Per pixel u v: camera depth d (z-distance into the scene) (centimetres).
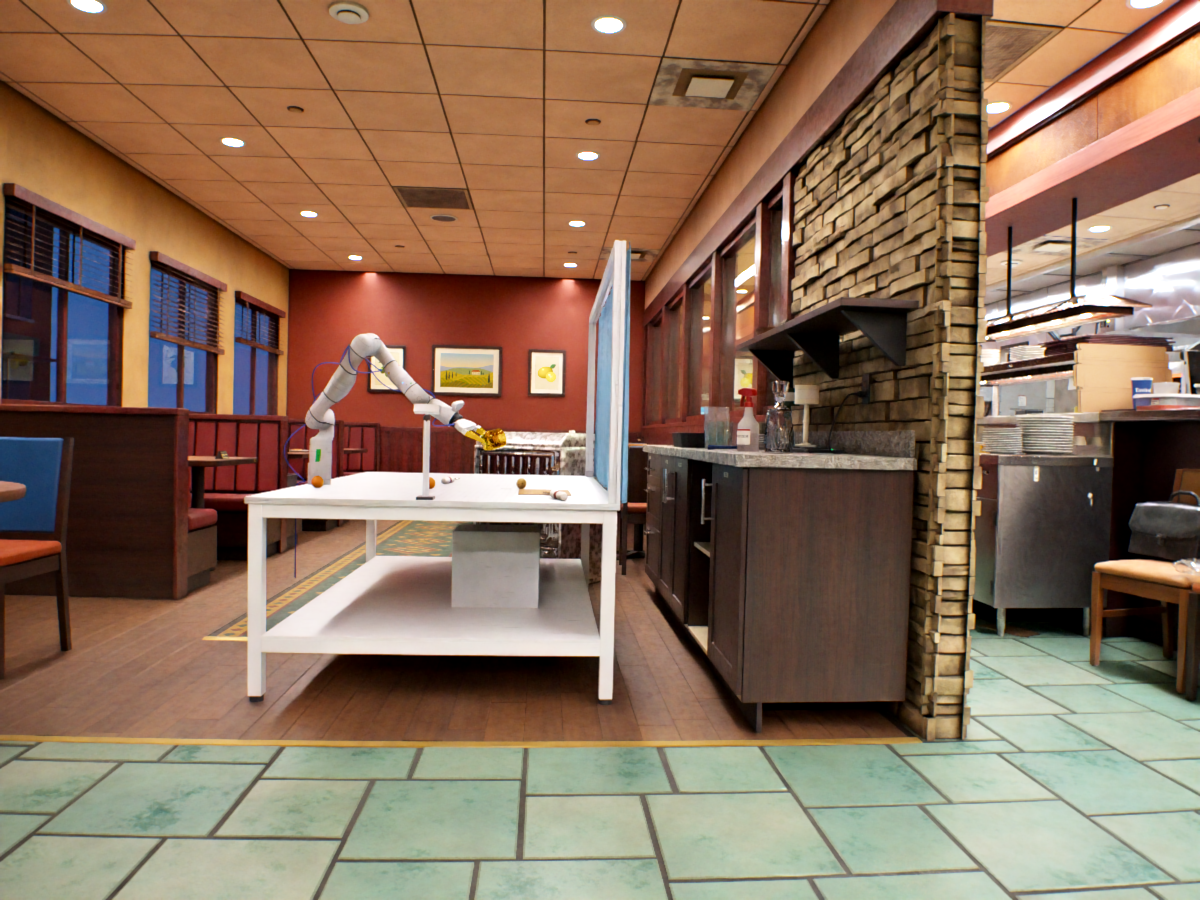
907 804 211.4
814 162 377.8
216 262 761.5
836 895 167.1
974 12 251.9
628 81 441.6
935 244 257.2
